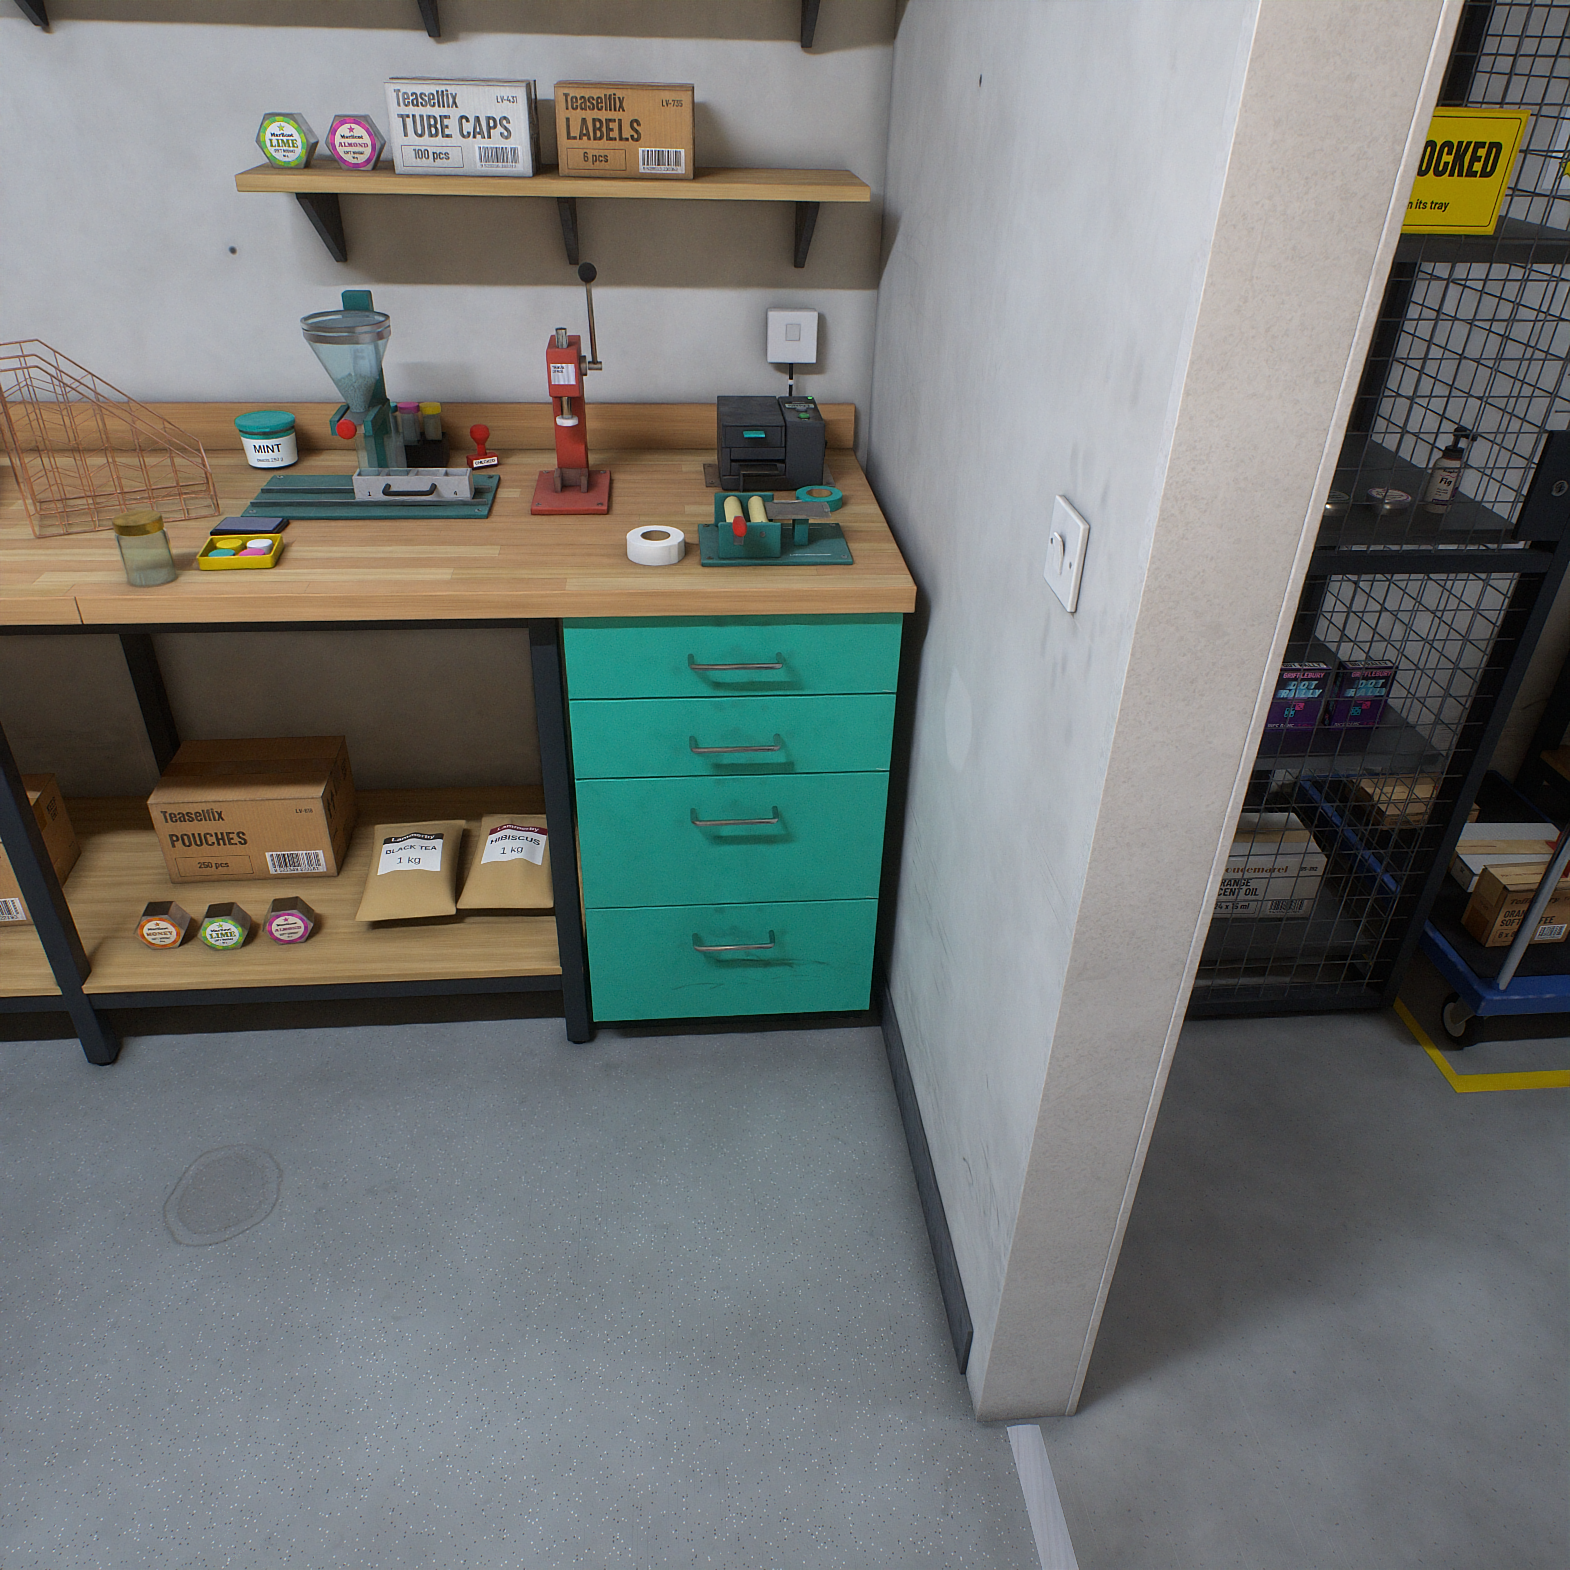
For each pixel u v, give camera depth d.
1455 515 1.903
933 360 1.702
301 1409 1.609
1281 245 0.844
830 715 1.830
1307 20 0.772
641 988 2.086
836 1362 1.685
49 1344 1.676
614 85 1.762
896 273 1.947
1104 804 1.089
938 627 1.717
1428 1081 2.167
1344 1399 1.659
